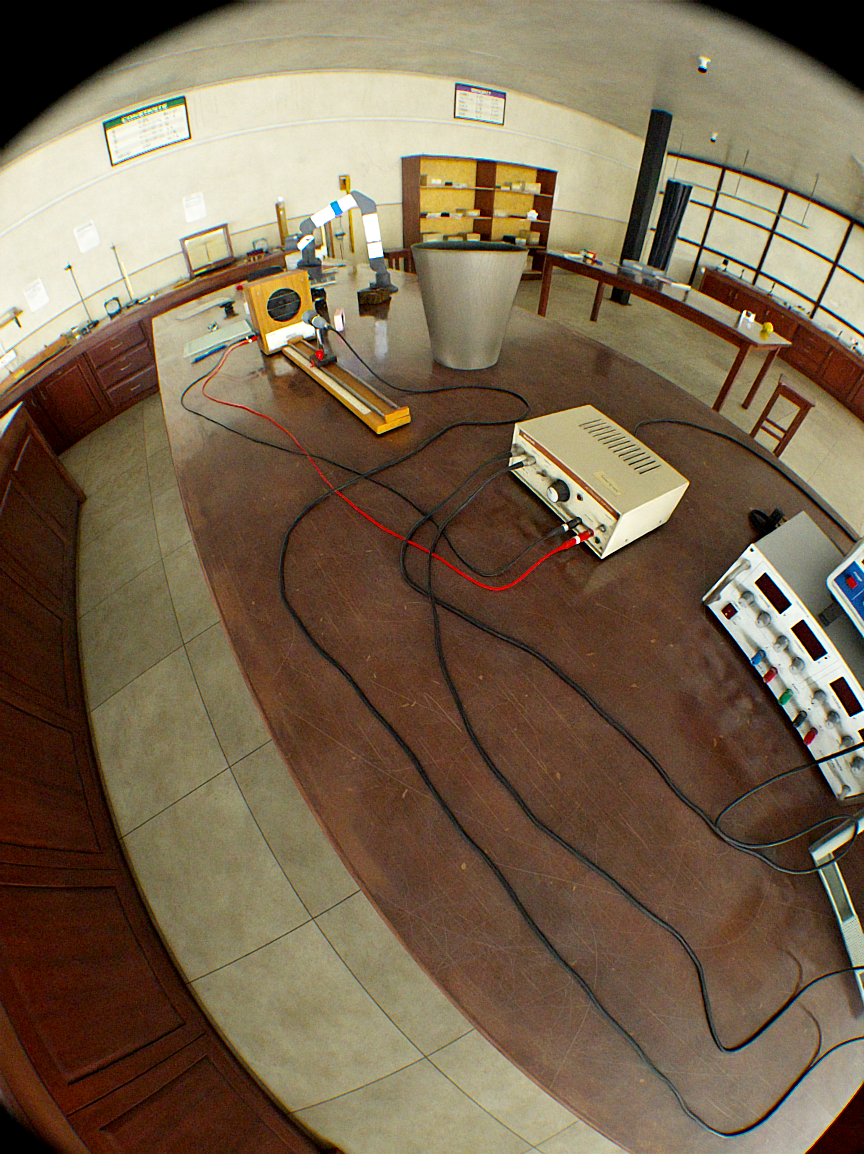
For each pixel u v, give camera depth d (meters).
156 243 1.786
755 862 0.344
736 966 0.281
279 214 2.215
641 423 0.743
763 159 1.649
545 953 0.307
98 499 1.859
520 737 0.420
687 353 3.309
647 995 0.277
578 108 2.081
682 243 4.393
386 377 0.797
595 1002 0.274
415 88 1.514
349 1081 0.680
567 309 3.639
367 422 0.674
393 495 0.593
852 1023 0.189
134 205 1.311
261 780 1.176
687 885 0.338
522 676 0.455
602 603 0.511
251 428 0.695
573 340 0.987
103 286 1.744
